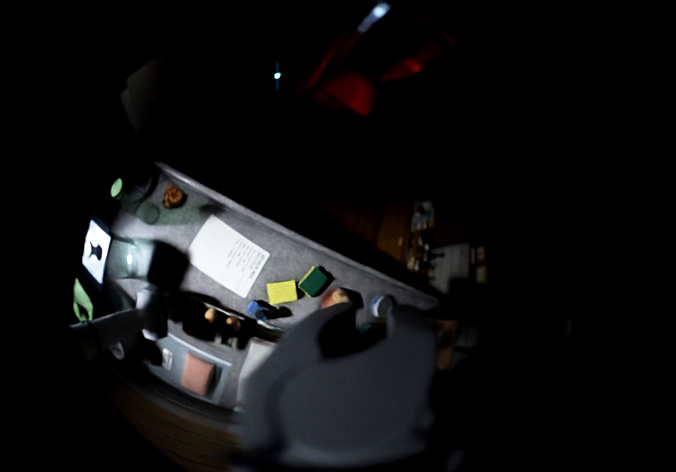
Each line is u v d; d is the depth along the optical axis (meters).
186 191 0.366
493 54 0.373
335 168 1.832
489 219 0.855
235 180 1.273
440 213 1.294
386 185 2.221
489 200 1.102
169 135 0.339
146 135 0.261
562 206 0.318
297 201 1.535
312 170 1.677
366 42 3.716
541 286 0.493
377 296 0.628
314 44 0.852
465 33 0.415
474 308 0.847
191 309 0.311
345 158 1.941
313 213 1.593
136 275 0.243
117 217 0.216
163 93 0.215
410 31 2.648
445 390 0.701
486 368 0.578
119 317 0.088
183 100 0.337
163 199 0.316
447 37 0.924
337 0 0.449
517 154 0.738
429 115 1.839
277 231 0.473
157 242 0.301
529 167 0.735
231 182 1.252
